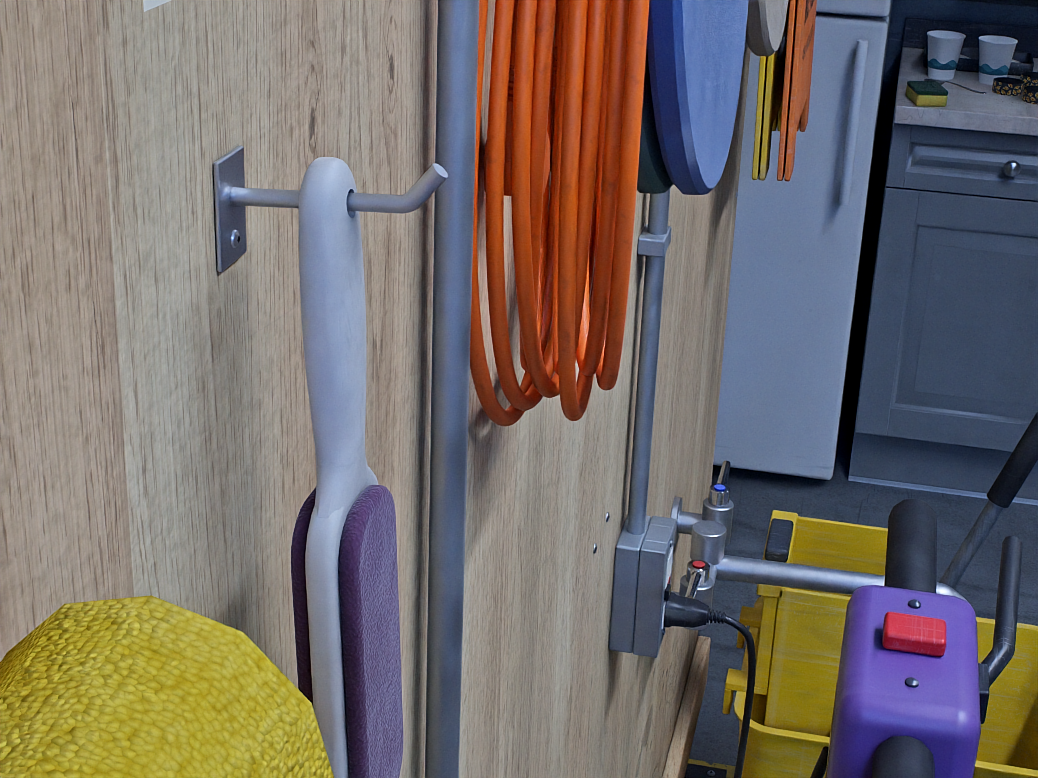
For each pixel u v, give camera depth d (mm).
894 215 3588
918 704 938
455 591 839
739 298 3694
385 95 689
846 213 3569
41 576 442
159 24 471
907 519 1172
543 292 969
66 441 446
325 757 302
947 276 3614
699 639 2757
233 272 549
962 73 3763
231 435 565
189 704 280
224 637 294
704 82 1095
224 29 516
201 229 518
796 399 3754
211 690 284
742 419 3802
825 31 3435
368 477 578
